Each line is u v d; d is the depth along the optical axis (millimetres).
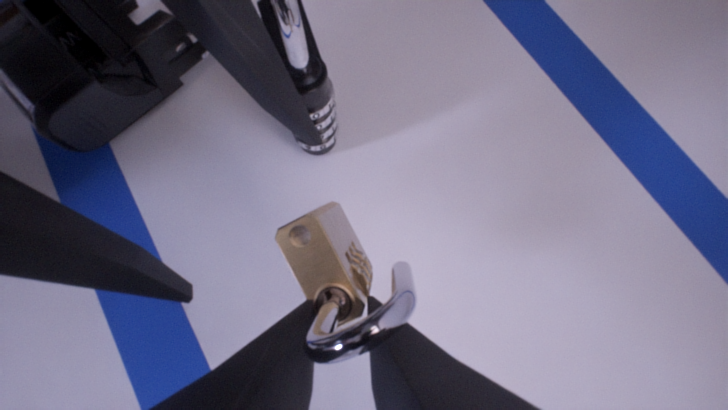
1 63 178
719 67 230
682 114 221
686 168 210
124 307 188
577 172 210
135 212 202
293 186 207
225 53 93
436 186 207
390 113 220
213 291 190
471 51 233
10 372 179
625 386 178
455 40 236
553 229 200
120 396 176
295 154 213
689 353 182
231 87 225
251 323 186
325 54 232
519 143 215
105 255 82
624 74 229
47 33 182
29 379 178
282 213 202
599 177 209
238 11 82
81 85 178
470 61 231
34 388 177
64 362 180
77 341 183
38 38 181
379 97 224
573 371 180
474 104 222
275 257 195
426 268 194
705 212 203
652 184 208
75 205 203
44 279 76
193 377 178
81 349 182
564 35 237
